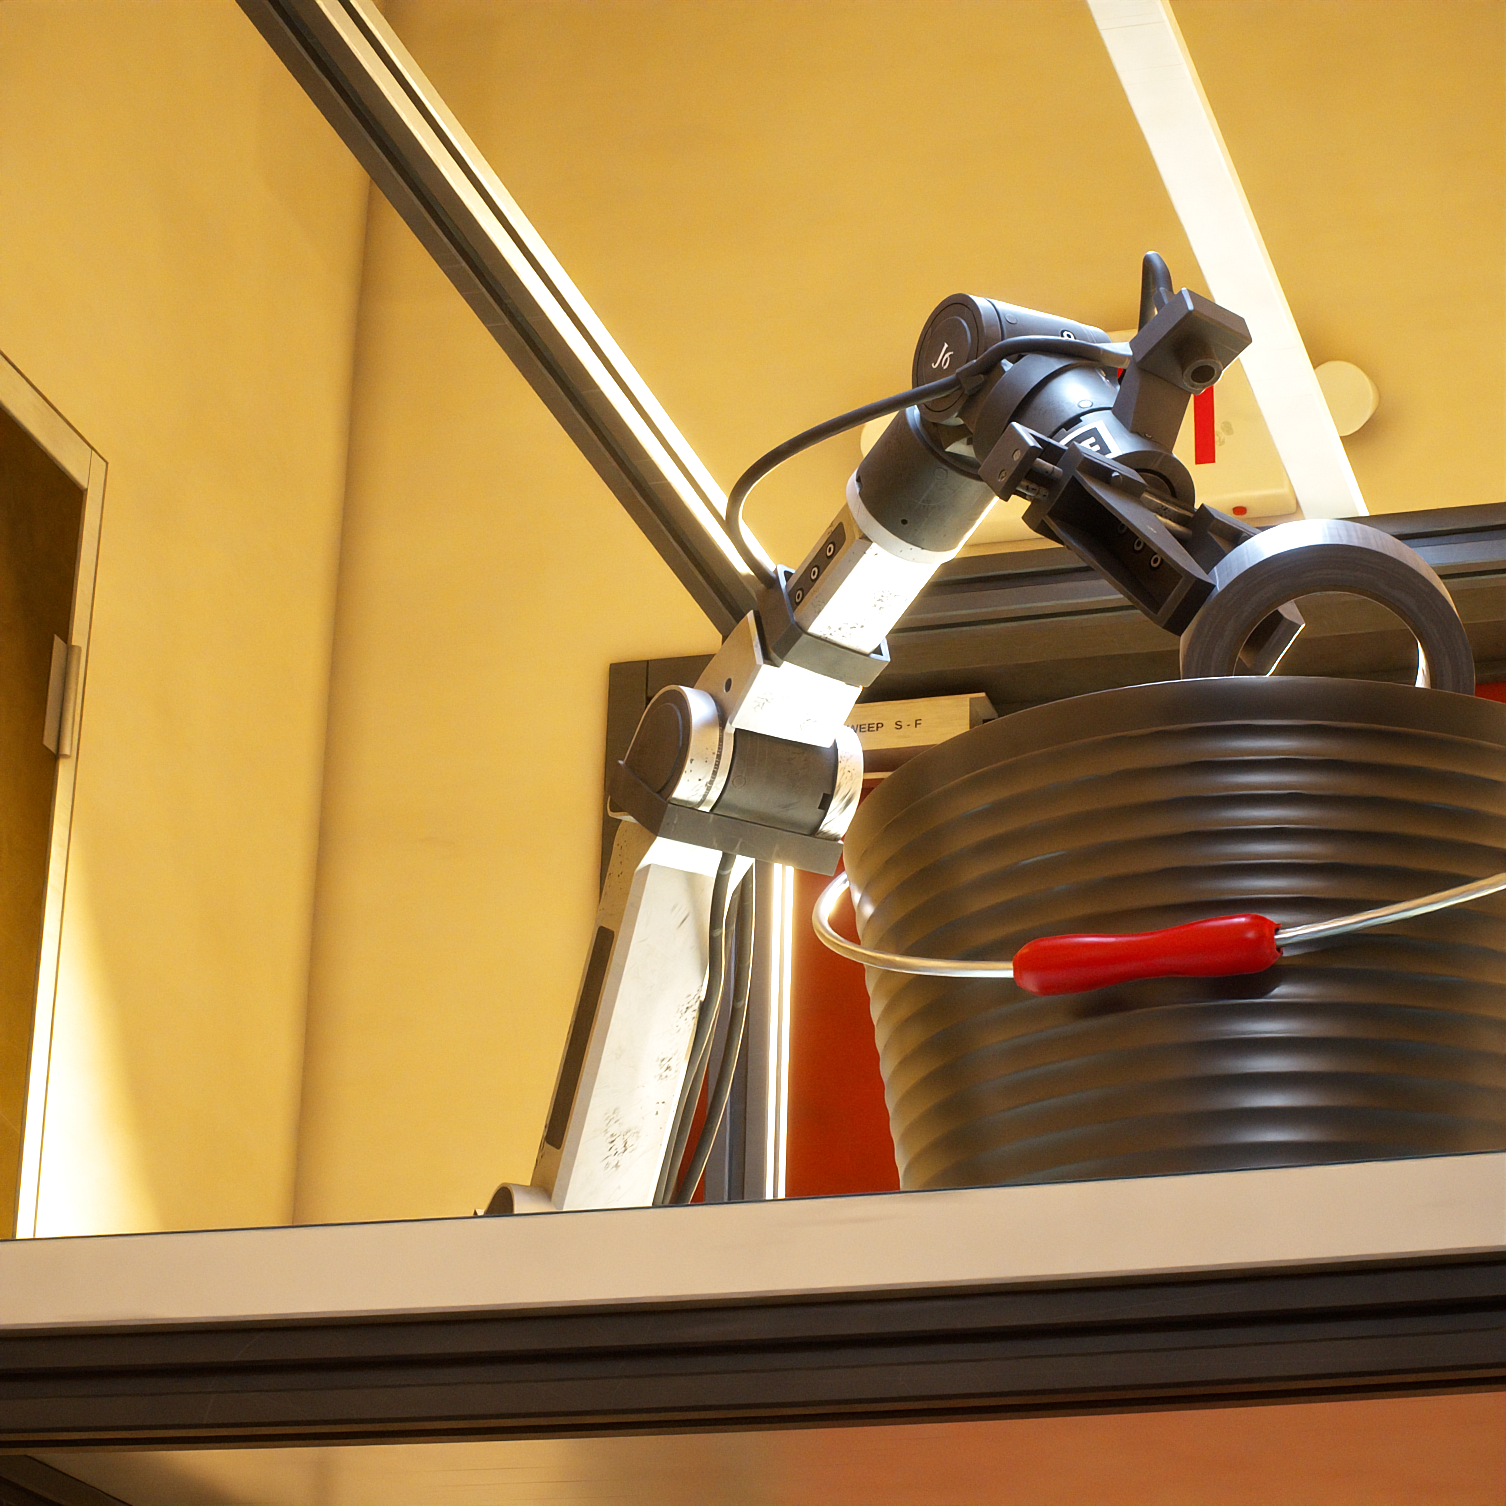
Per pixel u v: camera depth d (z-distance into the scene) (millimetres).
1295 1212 1191
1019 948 1446
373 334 4077
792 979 3789
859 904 1556
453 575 3941
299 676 3858
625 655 3853
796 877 3828
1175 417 1650
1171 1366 1195
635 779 1870
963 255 3918
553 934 3761
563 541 3920
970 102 3984
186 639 3603
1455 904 1394
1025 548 3777
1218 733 1426
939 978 1479
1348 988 1400
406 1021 3770
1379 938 1405
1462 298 3749
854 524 1789
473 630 3911
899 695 3798
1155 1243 1200
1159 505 1628
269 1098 3697
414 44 4205
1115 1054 1414
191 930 3559
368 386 4054
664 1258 1246
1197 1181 1204
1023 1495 1499
